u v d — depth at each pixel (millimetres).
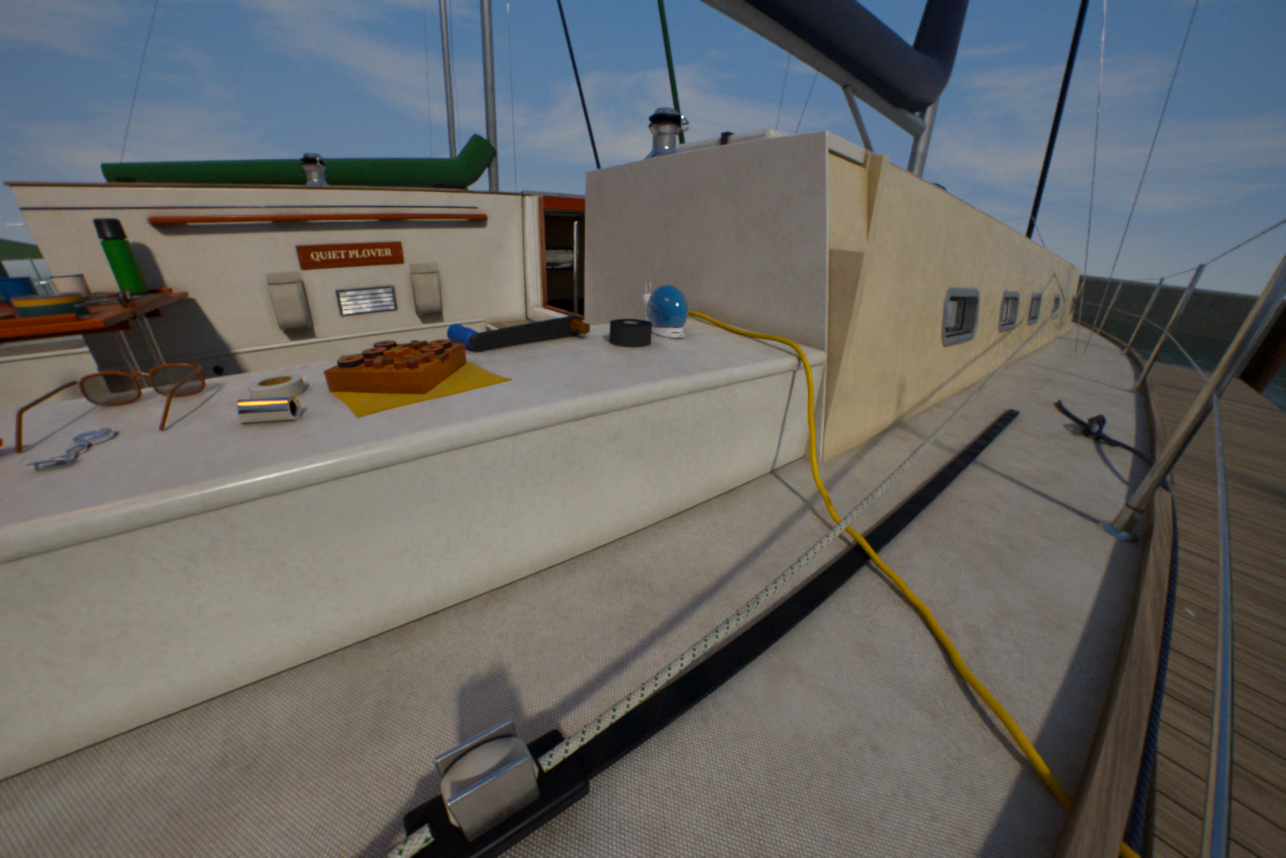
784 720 393
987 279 1503
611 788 333
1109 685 409
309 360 1742
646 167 1098
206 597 332
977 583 569
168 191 1244
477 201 1907
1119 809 275
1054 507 762
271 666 392
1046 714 384
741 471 791
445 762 256
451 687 411
